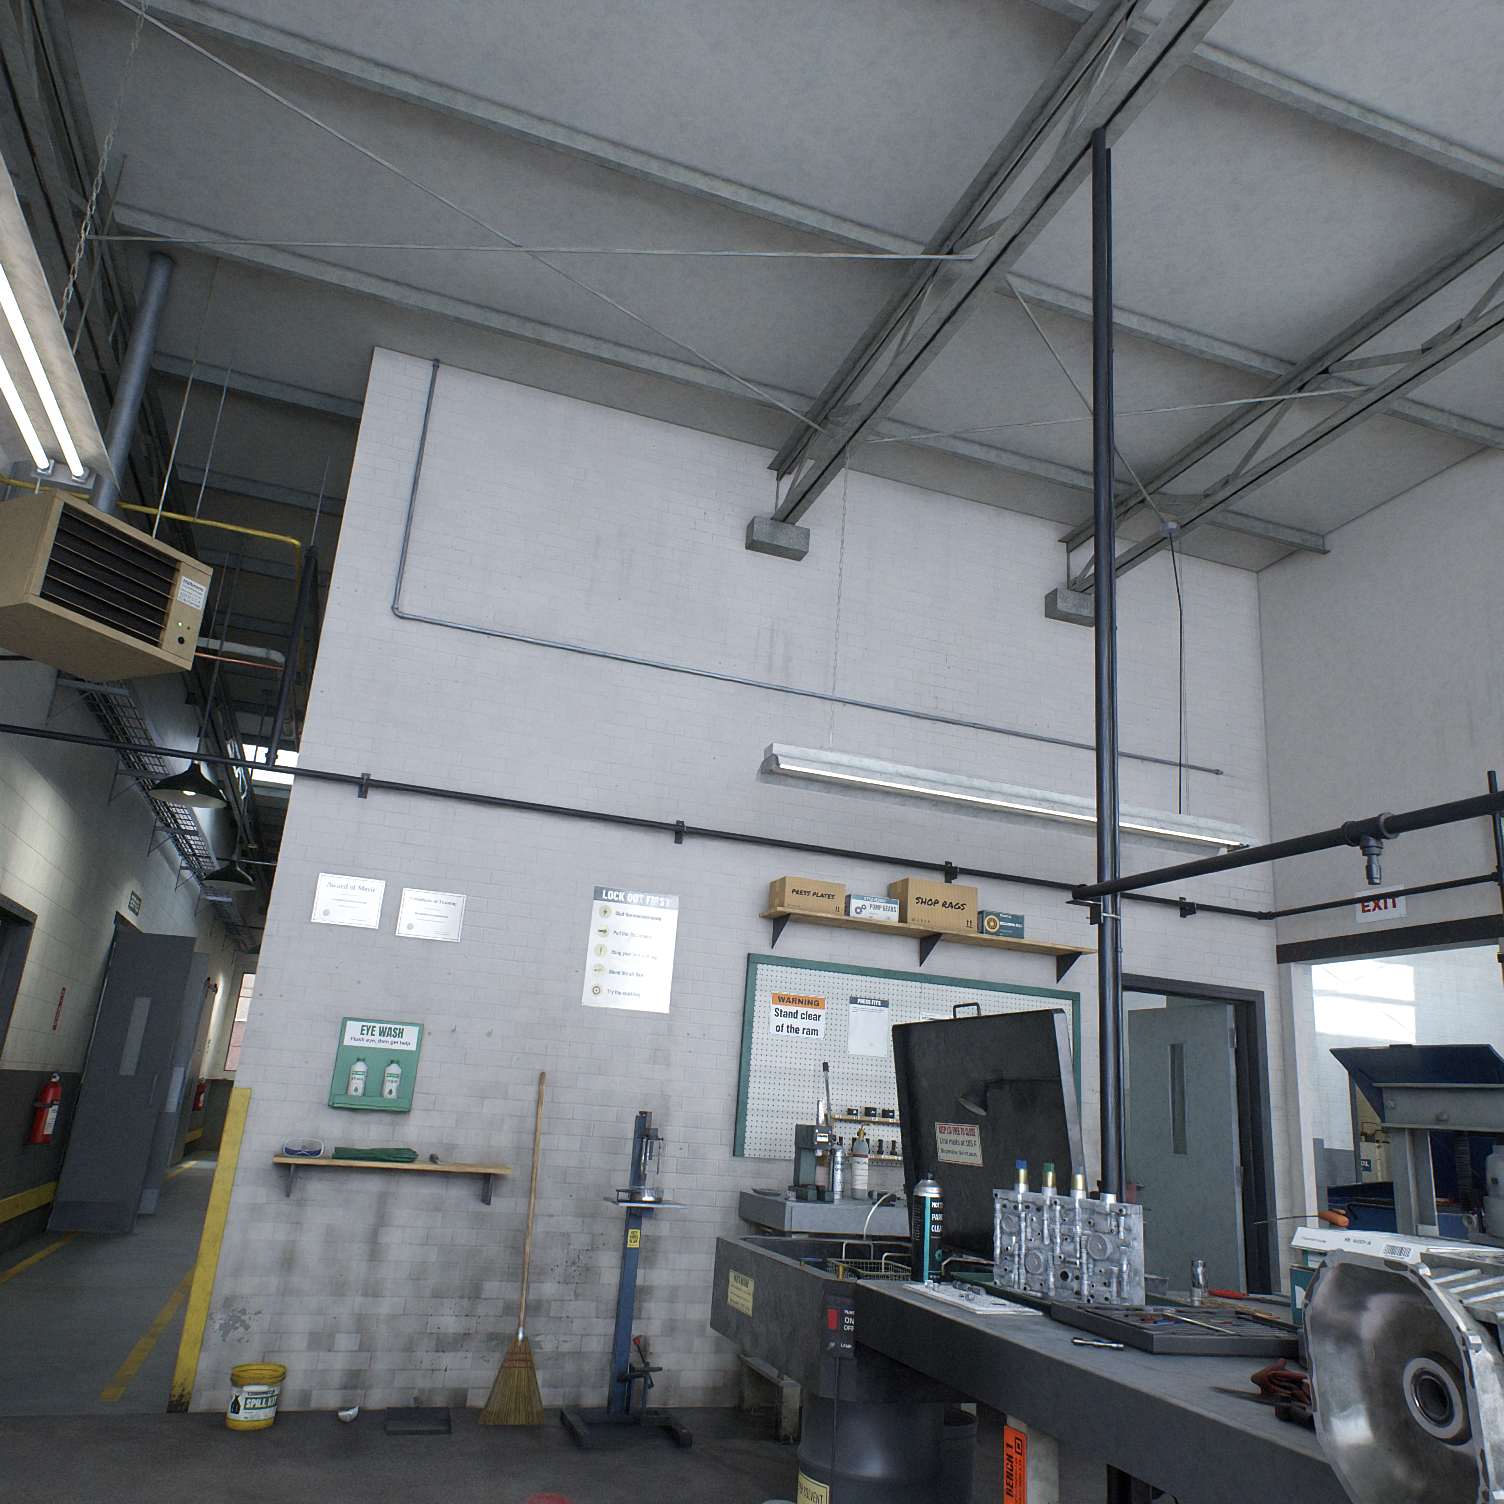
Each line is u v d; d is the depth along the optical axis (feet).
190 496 25.116
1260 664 24.357
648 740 19.454
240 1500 12.136
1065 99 13.279
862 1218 16.633
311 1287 15.928
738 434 21.263
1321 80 13.534
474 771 18.363
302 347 19.742
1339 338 17.066
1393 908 20.330
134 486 21.389
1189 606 24.104
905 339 16.631
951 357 18.724
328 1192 16.269
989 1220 10.740
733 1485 13.699
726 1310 10.539
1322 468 21.025
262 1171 16.067
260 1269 15.783
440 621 18.667
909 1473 9.291
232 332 19.500
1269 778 23.613
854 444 18.316
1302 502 22.155
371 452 19.081
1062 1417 6.024
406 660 18.435
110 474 10.859
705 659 20.165
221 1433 14.347
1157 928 21.907
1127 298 17.155
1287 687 23.554
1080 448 20.926
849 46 13.504
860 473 22.193
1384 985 38.929
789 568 21.167
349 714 17.940
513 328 18.450
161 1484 12.464
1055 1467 6.479
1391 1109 9.911
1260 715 24.019
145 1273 25.309
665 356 19.225
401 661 18.405
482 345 19.310
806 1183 17.452
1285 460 17.953
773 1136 18.444
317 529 26.152
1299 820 22.681
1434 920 19.547
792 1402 15.813
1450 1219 22.767
